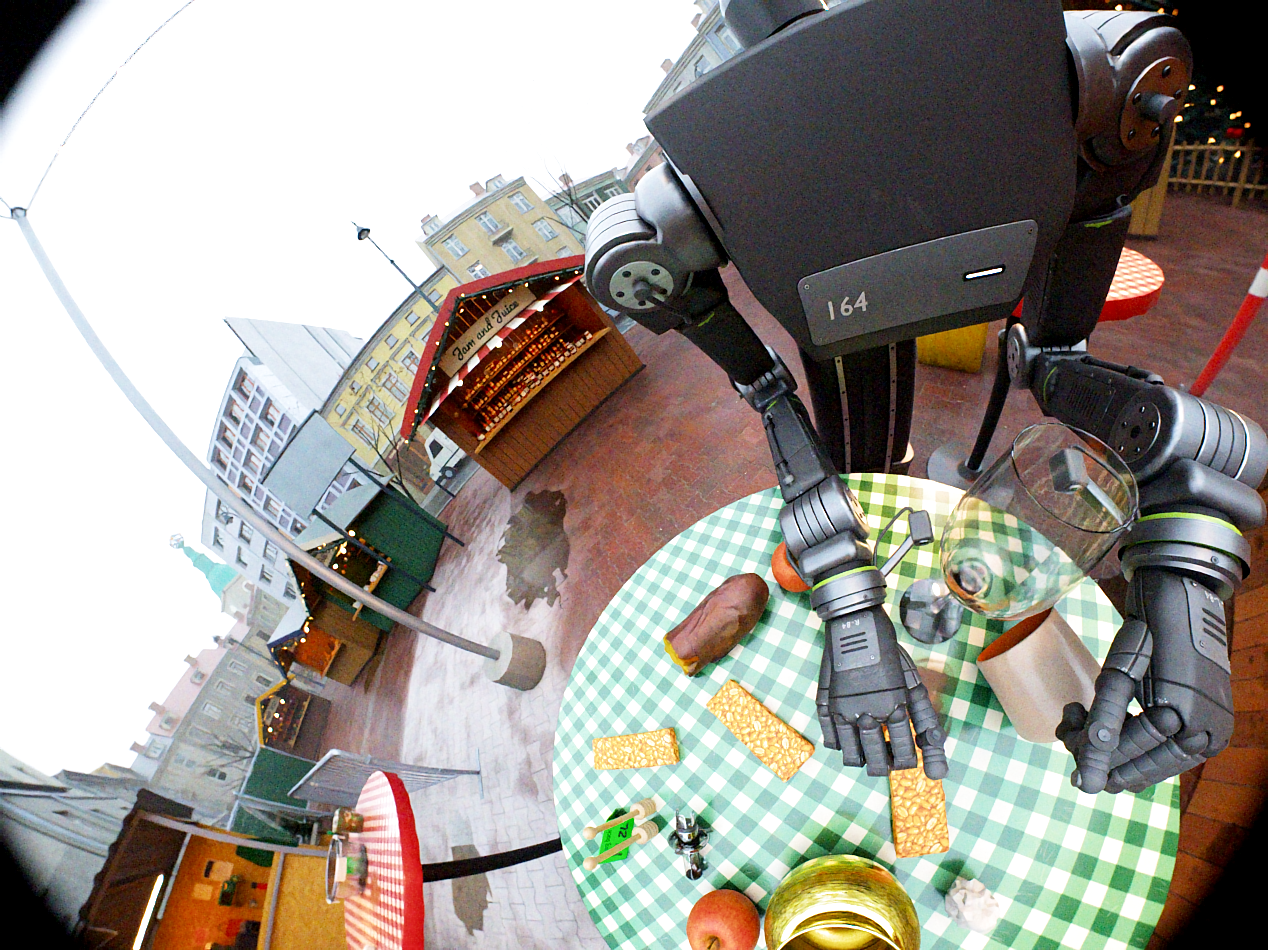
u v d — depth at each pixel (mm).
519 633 1972
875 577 132
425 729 1672
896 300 108
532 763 1047
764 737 160
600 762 215
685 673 243
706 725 208
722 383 2620
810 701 168
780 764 133
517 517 3570
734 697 206
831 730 99
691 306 224
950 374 942
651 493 2182
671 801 157
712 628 244
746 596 243
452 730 1517
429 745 1485
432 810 907
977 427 711
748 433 1928
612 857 113
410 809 260
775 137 65
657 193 121
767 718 173
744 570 315
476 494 6233
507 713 1424
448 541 5314
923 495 203
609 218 155
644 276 177
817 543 183
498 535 3597
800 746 136
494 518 4170
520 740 1210
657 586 381
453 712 1677
